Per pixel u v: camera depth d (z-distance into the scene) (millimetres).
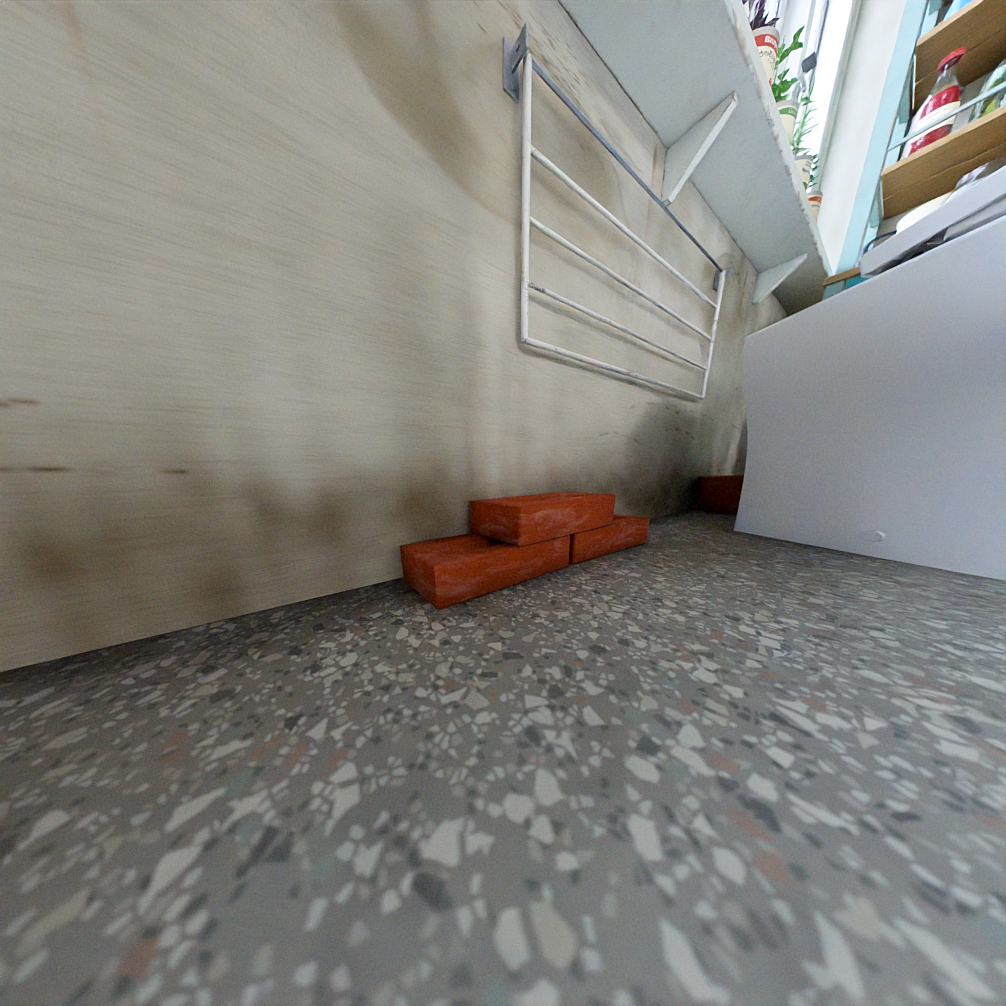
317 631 243
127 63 180
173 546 237
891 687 167
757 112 433
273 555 279
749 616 249
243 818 111
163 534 232
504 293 363
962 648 199
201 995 73
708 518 718
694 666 189
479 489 404
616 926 82
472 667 193
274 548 278
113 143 183
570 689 172
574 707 159
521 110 328
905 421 349
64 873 96
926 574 330
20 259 173
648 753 132
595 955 77
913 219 746
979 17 614
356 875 94
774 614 251
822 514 442
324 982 74
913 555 362
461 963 77
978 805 109
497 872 94
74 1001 73
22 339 179
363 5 236
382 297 287
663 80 395
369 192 263
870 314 337
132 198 191
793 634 221
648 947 79
